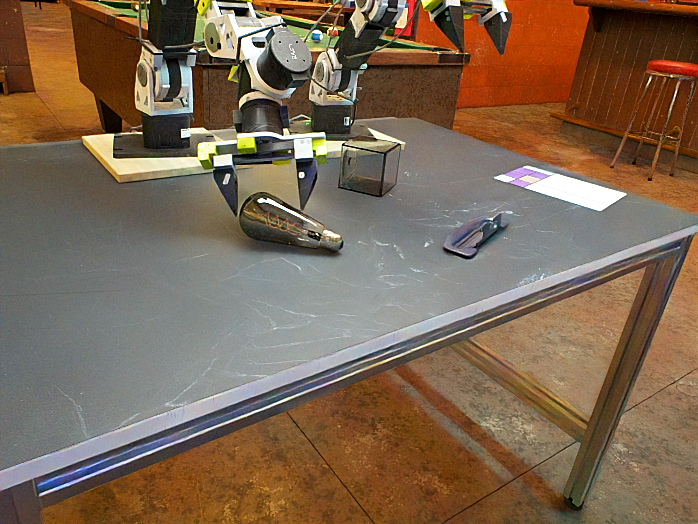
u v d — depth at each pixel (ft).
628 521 4.148
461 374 5.566
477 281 2.238
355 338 1.806
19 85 14.797
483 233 2.535
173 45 2.923
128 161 3.028
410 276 2.226
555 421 4.147
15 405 1.410
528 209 3.055
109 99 9.989
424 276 2.237
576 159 13.620
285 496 4.081
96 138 3.359
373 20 3.182
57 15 33.795
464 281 2.229
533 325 6.521
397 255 2.389
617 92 14.556
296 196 2.921
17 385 1.475
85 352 1.623
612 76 14.583
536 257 2.496
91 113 13.503
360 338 1.809
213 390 1.525
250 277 2.106
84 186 2.786
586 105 15.339
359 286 2.117
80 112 13.497
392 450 4.576
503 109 18.766
